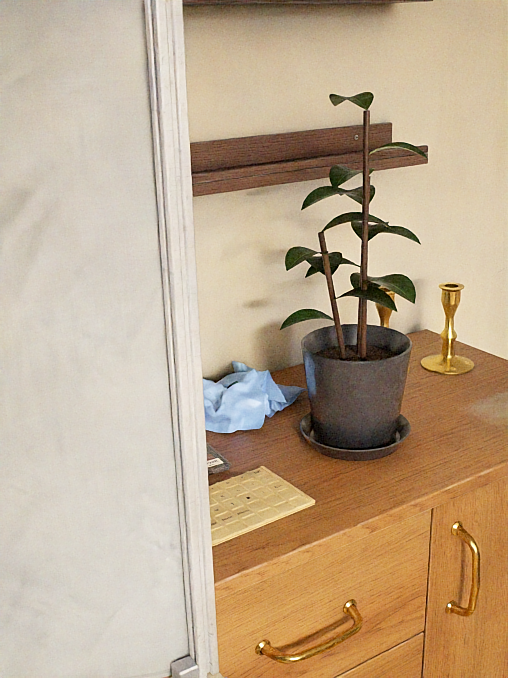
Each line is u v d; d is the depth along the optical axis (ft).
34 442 2.128
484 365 4.676
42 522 2.212
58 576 2.293
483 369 4.622
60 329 2.083
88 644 2.406
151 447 2.259
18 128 1.875
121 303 2.119
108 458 2.244
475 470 3.584
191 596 2.424
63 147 1.956
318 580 3.243
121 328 2.140
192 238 2.046
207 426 4.012
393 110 4.677
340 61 4.392
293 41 4.203
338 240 4.723
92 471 2.241
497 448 3.762
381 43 4.503
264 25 4.089
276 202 4.422
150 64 1.916
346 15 4.331
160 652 2.474
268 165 3.949
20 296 1.992
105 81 1.944
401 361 3.585
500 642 4.102
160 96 1.907
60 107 1.925
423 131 4.841
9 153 1.876
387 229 3.665
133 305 2.126
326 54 4.332
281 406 4.226
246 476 3.556
